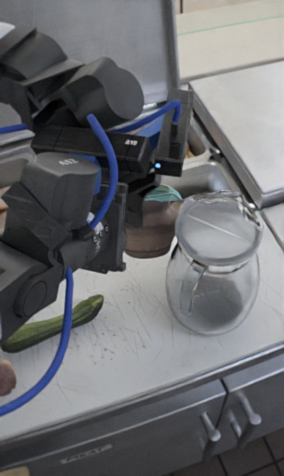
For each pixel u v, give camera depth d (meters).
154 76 1.099
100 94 0.499
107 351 0.763
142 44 1.038
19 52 0.514
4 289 0.371
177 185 1.037
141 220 0.678
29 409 0.711
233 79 1.082
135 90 0.527
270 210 0.911
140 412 0.877
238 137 0.972
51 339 0.776
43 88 0.536
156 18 1.008
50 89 0.545
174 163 0.528
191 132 1.102
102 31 0.990
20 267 0.392
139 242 0.714
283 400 1.118
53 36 0.963
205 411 0.942
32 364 0.753
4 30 0.528
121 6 0.967
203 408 0.919
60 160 0.447
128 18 0.989
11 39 0.513
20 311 0.395
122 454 0.997
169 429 0.958
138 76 1.087
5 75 0.510
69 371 0.745
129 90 0.520
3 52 0.496
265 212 0.908
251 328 0.777
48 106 0.554
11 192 0.420
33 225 0.416
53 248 0.426
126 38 1.018
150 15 0.999
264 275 0.831
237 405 0.994
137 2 0.971
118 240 0.548
